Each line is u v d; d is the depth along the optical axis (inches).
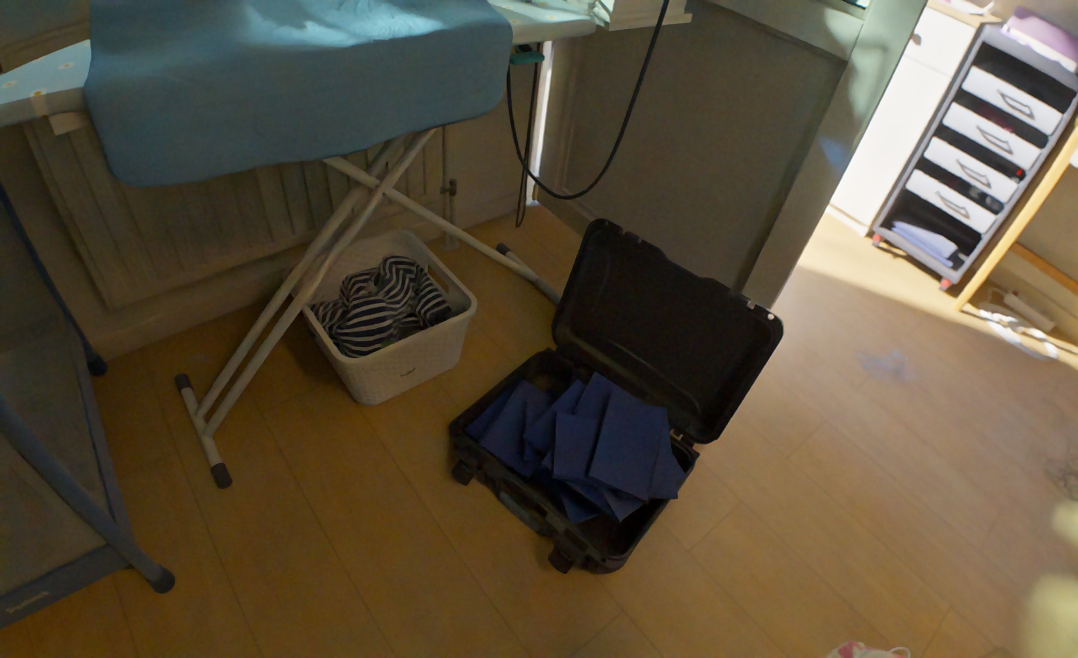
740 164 51.25
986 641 40.36
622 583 41.62
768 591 42.32
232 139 26.89
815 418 55.54
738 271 56.28
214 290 53.57
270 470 44.41
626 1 38.04
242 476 43.66
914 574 44.35
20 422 22.72
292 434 47.03
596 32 58.33
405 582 39.71
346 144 30.19
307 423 48.00
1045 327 71.91
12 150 34.46
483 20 32.23
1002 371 64.54
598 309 51.16
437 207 66.22
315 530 41.48
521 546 42.74
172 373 49.65
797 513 47.57
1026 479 52.83
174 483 42.29
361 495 44.01
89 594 35.19
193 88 24.29
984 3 65.64
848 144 41.30
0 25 28.76
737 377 44.88
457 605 39.05
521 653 37.28
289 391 50.09
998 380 63.24
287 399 49.46
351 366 43.73
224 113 25.72
